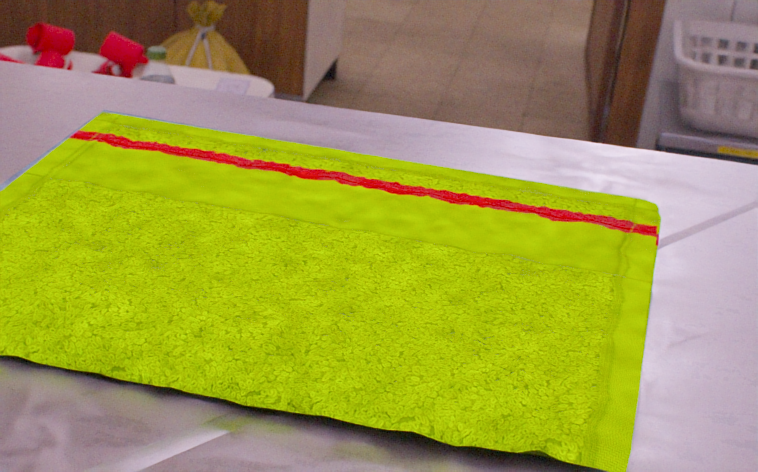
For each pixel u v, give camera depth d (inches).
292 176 18.84
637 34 153.34
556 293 16.19
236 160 19.21
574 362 14.71
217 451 13.72
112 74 97.81
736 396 15.44
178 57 149.59
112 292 15.38
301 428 14.21
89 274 15.72
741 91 134.41
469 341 14.96
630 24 152.91
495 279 16.41
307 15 161.18
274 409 14.50
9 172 19.68
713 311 17.32
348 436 14.13
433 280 16.26
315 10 165.26
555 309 15.81
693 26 148.32
